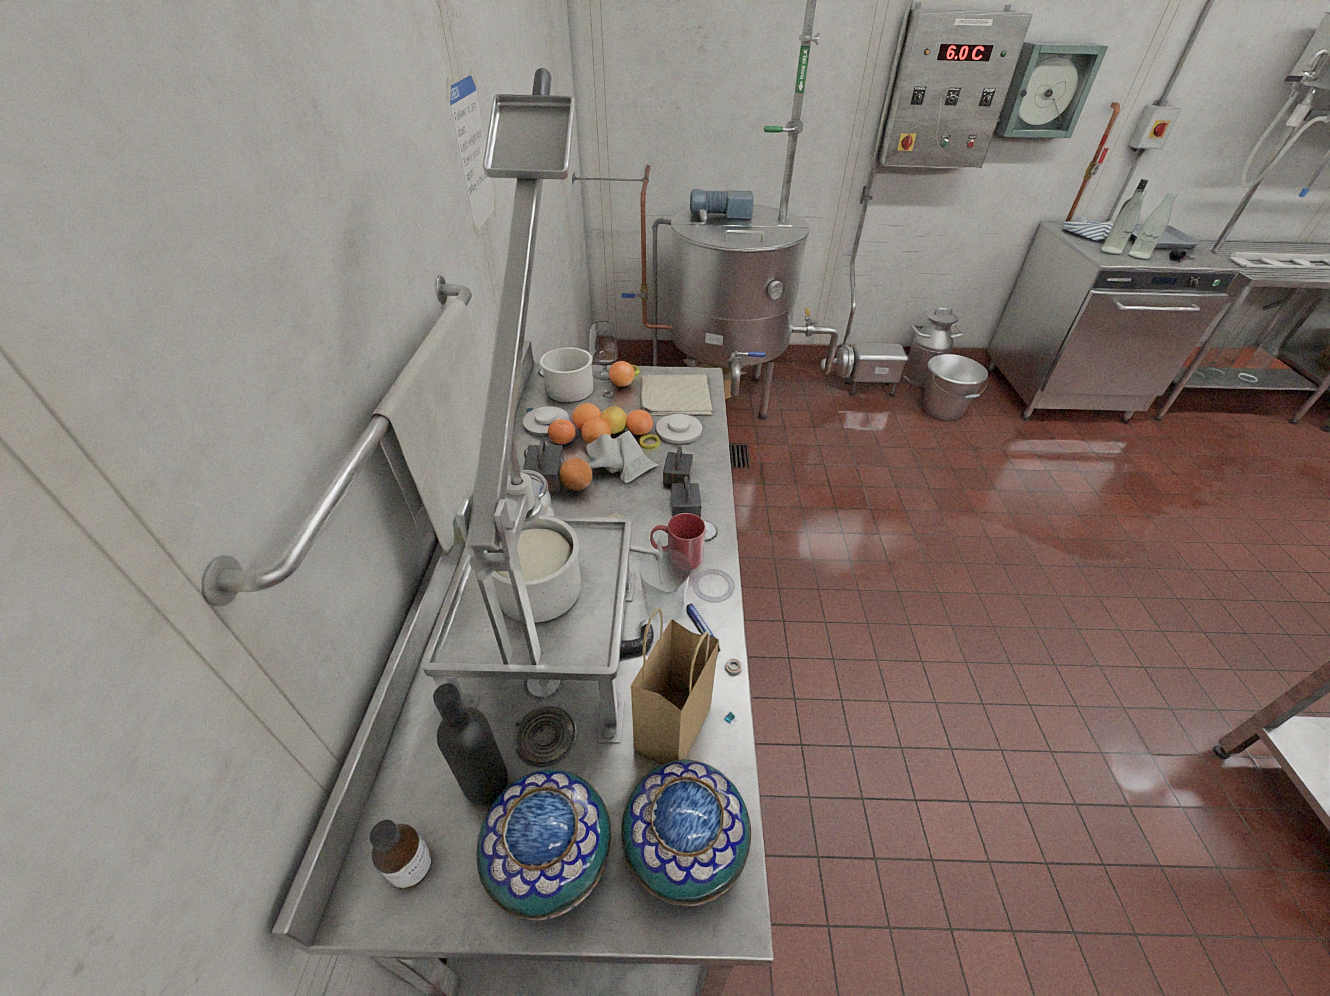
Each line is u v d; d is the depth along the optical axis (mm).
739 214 2733
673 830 804
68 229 489
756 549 2459
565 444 1621
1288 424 3218
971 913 1523
